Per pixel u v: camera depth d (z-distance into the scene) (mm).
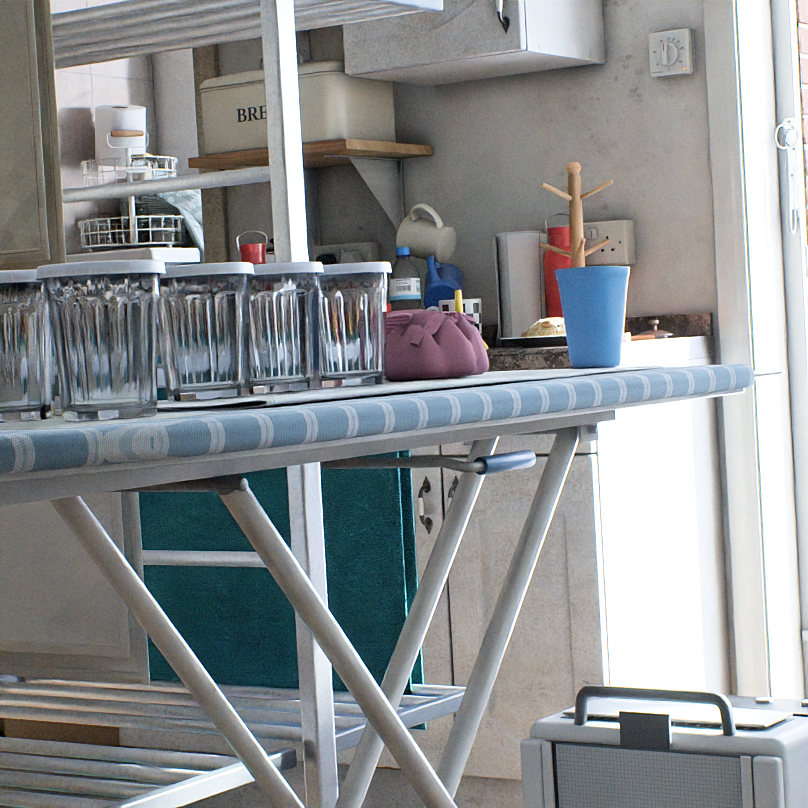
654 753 2197
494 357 3568
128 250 5561
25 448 1252
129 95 6028
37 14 2018
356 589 2488
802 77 5047
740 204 3845
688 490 3793
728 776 2150
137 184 2206
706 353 3869
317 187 4395
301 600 1551
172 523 2643
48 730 4942
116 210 5966
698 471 3830
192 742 4028
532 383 1746
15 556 2042
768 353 3909
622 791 2222
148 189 2198
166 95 6090
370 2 2354
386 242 4308
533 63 3937
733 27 3834
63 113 5794
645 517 3648
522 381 1827
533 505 1939
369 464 1647
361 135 4054
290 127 2093
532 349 3530
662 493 3705
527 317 3980
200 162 4176
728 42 3839
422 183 4249
